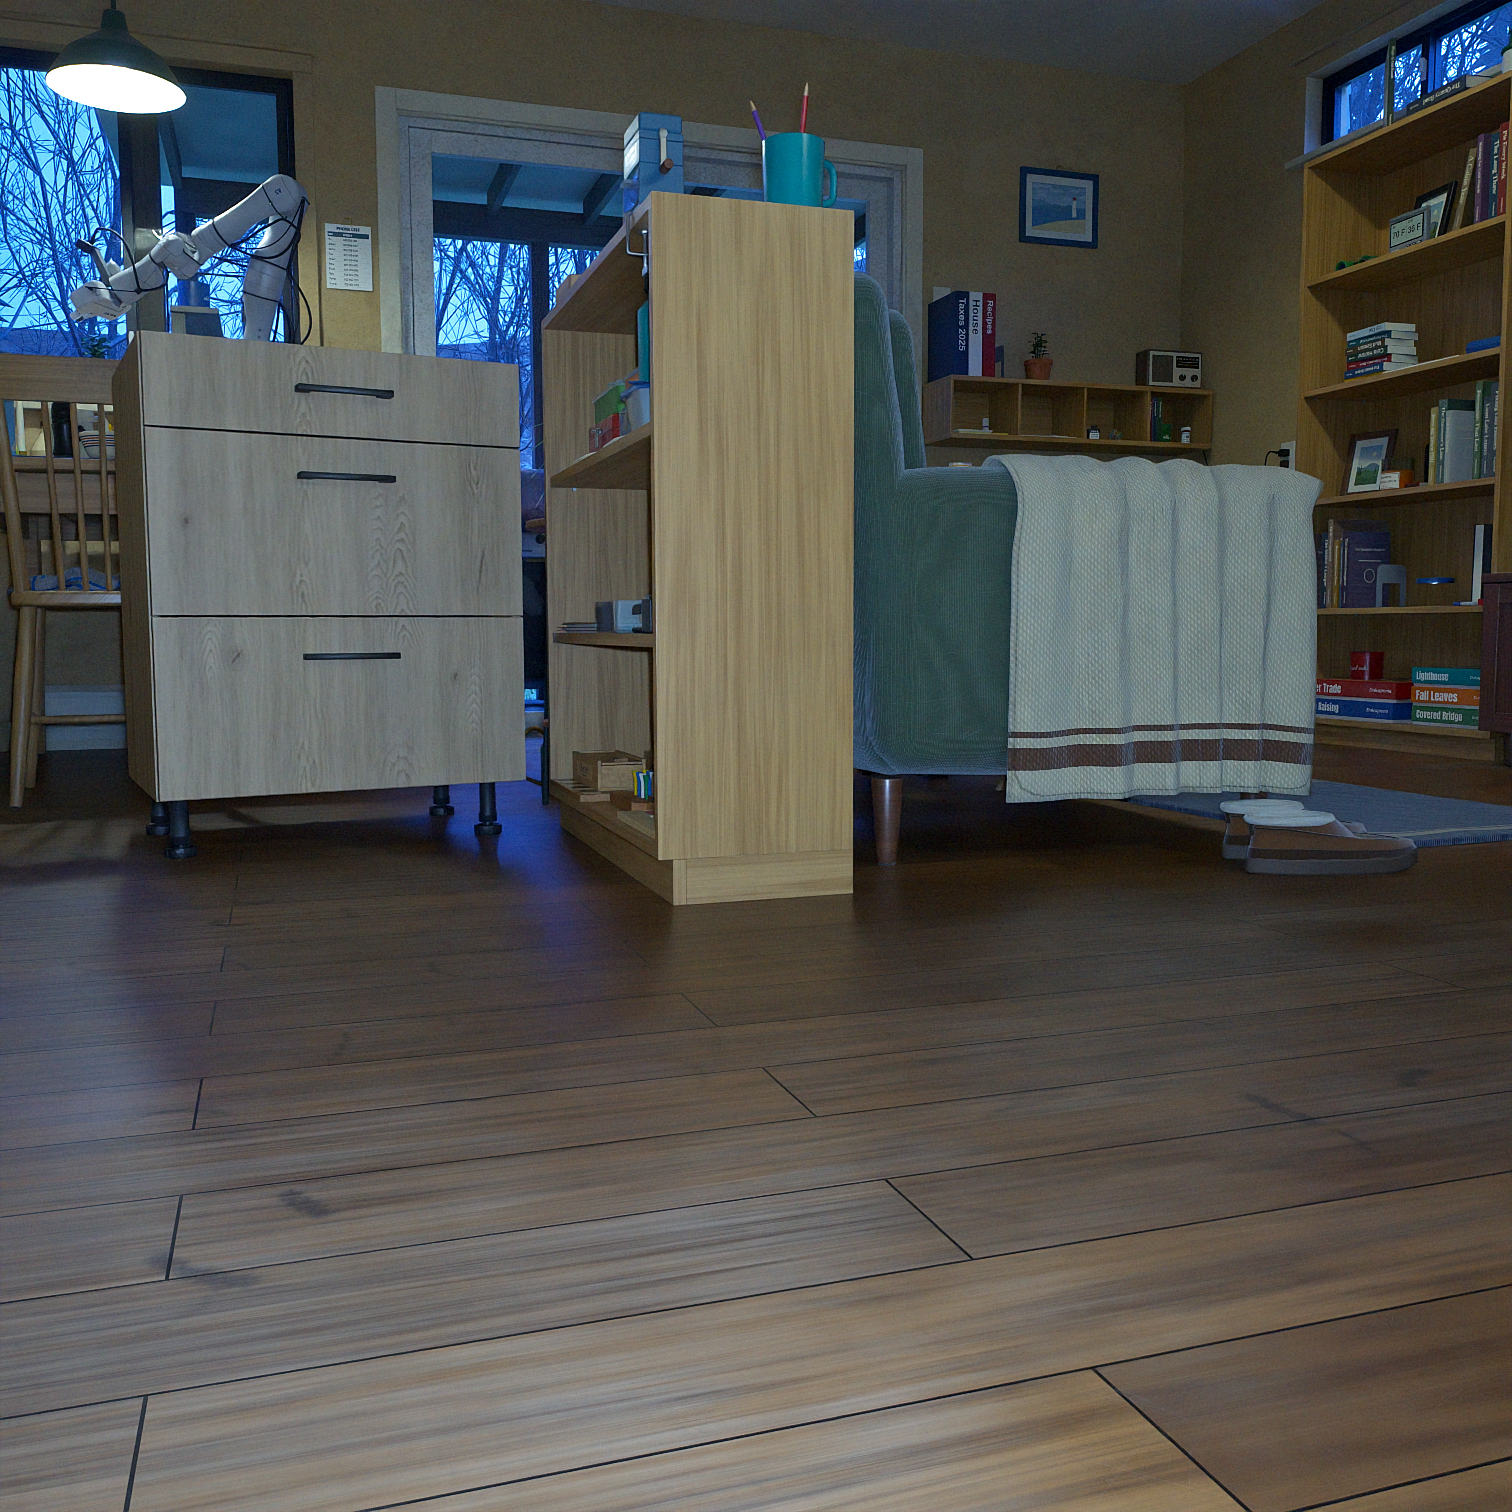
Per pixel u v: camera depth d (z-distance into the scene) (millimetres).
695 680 1850
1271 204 4963
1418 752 4033
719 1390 680
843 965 1533
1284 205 4900
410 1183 935
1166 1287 784
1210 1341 725
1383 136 4080
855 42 4967
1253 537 2213
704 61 4801
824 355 1871
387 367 2292
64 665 4317
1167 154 5404
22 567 2905
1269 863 2071
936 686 2121
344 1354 715
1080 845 2366
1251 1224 866
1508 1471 612
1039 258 5265
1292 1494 597
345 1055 1216
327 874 2114
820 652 1903
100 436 2899
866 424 2081
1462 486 3838
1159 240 5423
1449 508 4235
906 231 5073
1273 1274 799
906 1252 829
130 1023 1318
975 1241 843
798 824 1913
